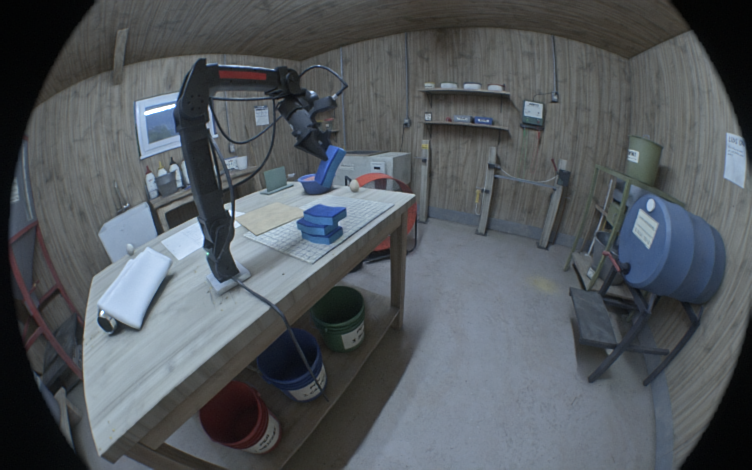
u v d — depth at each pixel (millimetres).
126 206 1174
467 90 1771
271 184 1066
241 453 460
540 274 1696
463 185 2477
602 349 896
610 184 1437
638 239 601
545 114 1661
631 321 985
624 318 1039
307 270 471
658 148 590
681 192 529
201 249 558
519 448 577
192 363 234
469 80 1883
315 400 729
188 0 452
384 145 2723
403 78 2193
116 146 930
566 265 1673
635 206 641
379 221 697
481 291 1577
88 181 717
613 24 457
